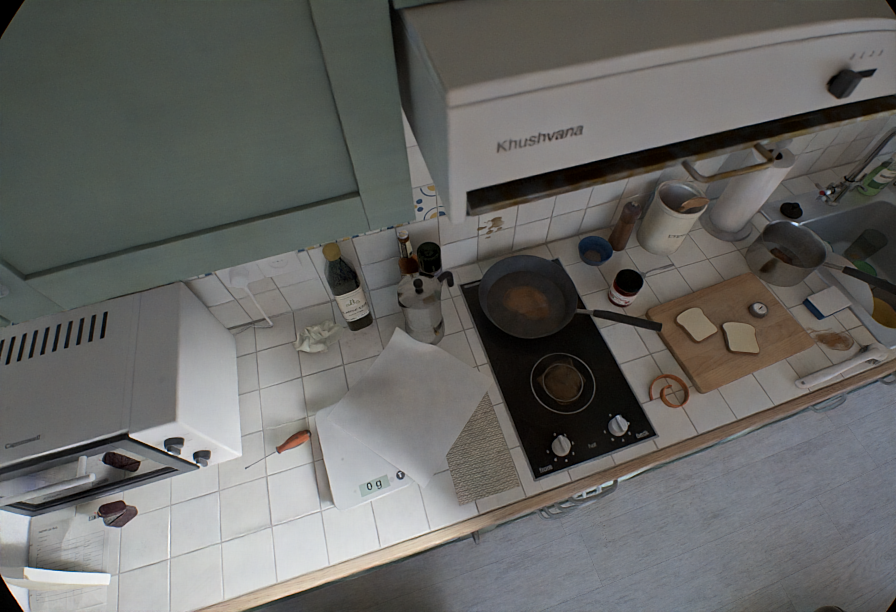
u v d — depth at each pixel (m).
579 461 0.871
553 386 0.956
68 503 0.807
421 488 0.856
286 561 0.792
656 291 1.090
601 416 0.919
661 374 0.972
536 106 0.282
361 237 0.945
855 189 1.264
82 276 0.411
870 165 1.324
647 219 1.109
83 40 0.268
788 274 1.044
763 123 0.400
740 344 0.974
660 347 1.007
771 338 0.990
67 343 0.756
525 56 0.273
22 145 0.306
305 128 0.369
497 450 0.888
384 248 0.998
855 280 1.056
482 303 1.038
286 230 0.446
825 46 0.313
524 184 0.363
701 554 1.548
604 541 1.581
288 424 0.931
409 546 0.801
